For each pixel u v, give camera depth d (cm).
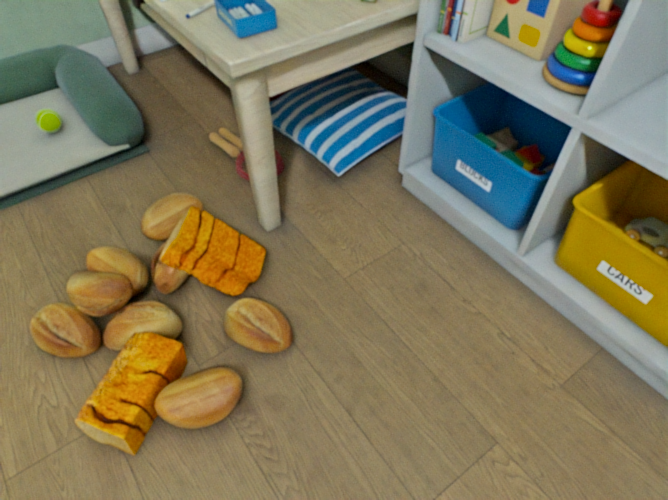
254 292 105.5
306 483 79.9
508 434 84.8
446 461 81.9
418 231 116.9
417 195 124.1
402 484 79.6
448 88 109.9
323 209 122.2
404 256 111.7
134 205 123.9
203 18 90.8
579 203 87.0
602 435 84.5
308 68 94.8
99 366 94.2
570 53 77.5
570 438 84.2
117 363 82.7
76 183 129.7
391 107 136.9
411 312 101.6
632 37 66.1
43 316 93.0
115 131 129.0
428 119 112.9
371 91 143.6
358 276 108.1
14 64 142.2
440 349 95.9
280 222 118.0
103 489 79.6
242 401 89.2
